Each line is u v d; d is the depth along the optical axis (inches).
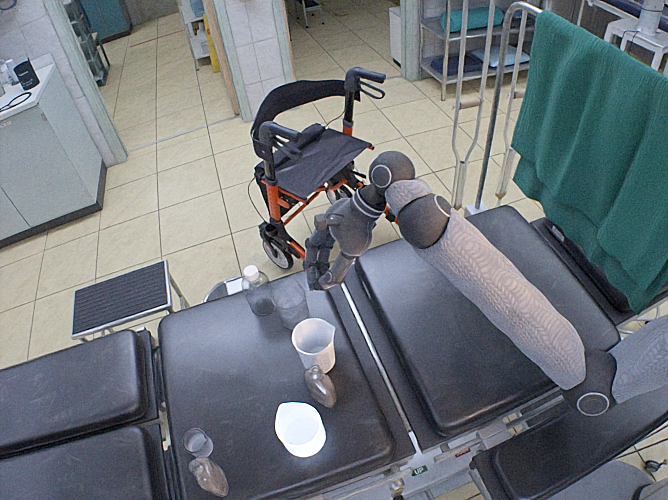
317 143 74.14
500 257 25.23
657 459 52.61
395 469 30.69
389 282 39.03
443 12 108.10
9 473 28.92
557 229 42.18
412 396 33.73
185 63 161.61
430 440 31.17
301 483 28.21
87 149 102.52
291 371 34.13
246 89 115.71
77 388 34.30
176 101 138.88
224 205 99.59
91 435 33.18
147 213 100.63
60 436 32.09
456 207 81.99
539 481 26.64
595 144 26.46
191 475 28.96
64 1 132.51
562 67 26.30
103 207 104.36
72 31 88.63
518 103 118.98
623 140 23.69
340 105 124.56
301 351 30.55
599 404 24.57
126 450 30.31
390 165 25.64
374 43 154.82
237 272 85.47
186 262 88.58
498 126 111.38
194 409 32.54
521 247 40.24
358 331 38.25
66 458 29.94
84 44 153.74
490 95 122.82
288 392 32.96
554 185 31.85
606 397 24.27
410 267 39.91
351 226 28.54
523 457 27.98
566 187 30.58
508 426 31.64
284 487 28.02
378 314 38.23
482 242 25.21
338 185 79.04
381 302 37.77
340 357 34.59
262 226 77.67
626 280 28.62
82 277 88.66
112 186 110.04
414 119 116.24
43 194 91.22
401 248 41.58
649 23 78.09
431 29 112.69
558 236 42.30
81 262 91.83
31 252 96.20
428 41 122.60
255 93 117.57
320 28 171.00
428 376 32.78
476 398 31.10
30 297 86.16
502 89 124.99
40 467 29.36
